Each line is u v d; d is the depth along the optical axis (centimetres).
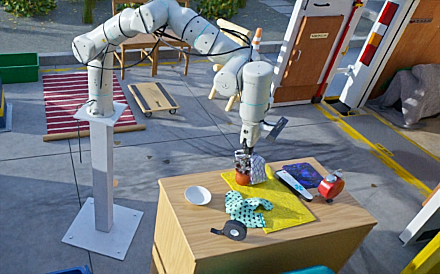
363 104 406.9
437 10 358.0
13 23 562.0
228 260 127.2
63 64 453.5
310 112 392.2
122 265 226.2
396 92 377.3
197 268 124.4
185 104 391.0
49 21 578.5
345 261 155.0
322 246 139.9
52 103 376.0
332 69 380.6
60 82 413.9
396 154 337.0
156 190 281.8
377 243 251.7
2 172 288.5
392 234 259.1
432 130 376.3
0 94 328.7
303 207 141.7
